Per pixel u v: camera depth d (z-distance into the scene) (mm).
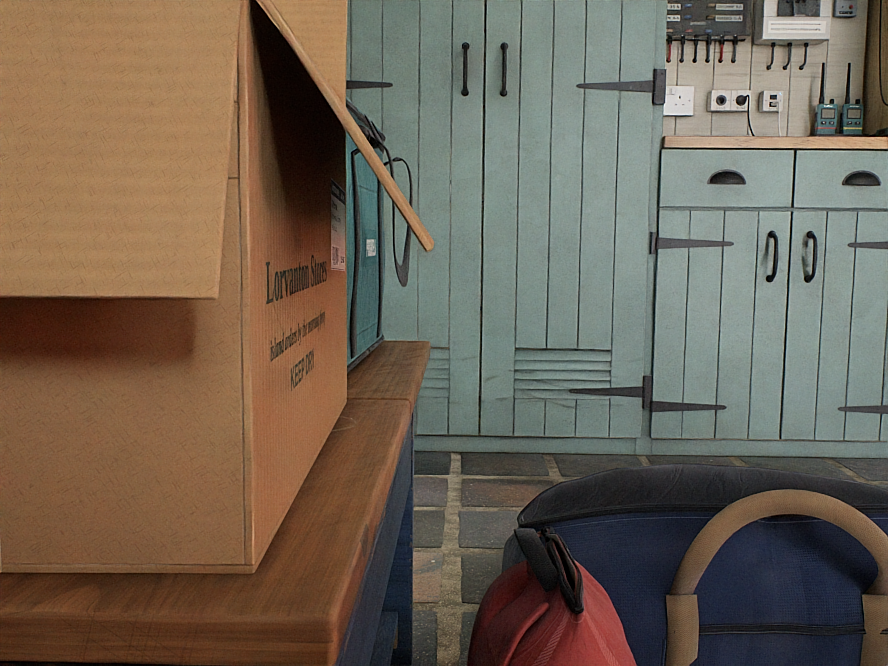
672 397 2373
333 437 610
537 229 2333
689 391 2371
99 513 358
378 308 1039
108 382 352
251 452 356
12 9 329
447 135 2312
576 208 2324
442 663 1225
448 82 2297
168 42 326
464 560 1611
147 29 327
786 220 2315
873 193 2301
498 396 2385
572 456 2389
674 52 2664
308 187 506
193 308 349
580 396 2380
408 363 974
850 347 2348
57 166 311
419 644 1277
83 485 357
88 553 360
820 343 2348
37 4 330
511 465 2288
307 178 501
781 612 955
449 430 2399
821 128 2607
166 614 326
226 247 347
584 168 2312
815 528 987
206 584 351
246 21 338
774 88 2669
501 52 2285
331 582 354
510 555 1086
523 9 2272
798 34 2570
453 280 2354
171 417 354
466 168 2321
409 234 1026
